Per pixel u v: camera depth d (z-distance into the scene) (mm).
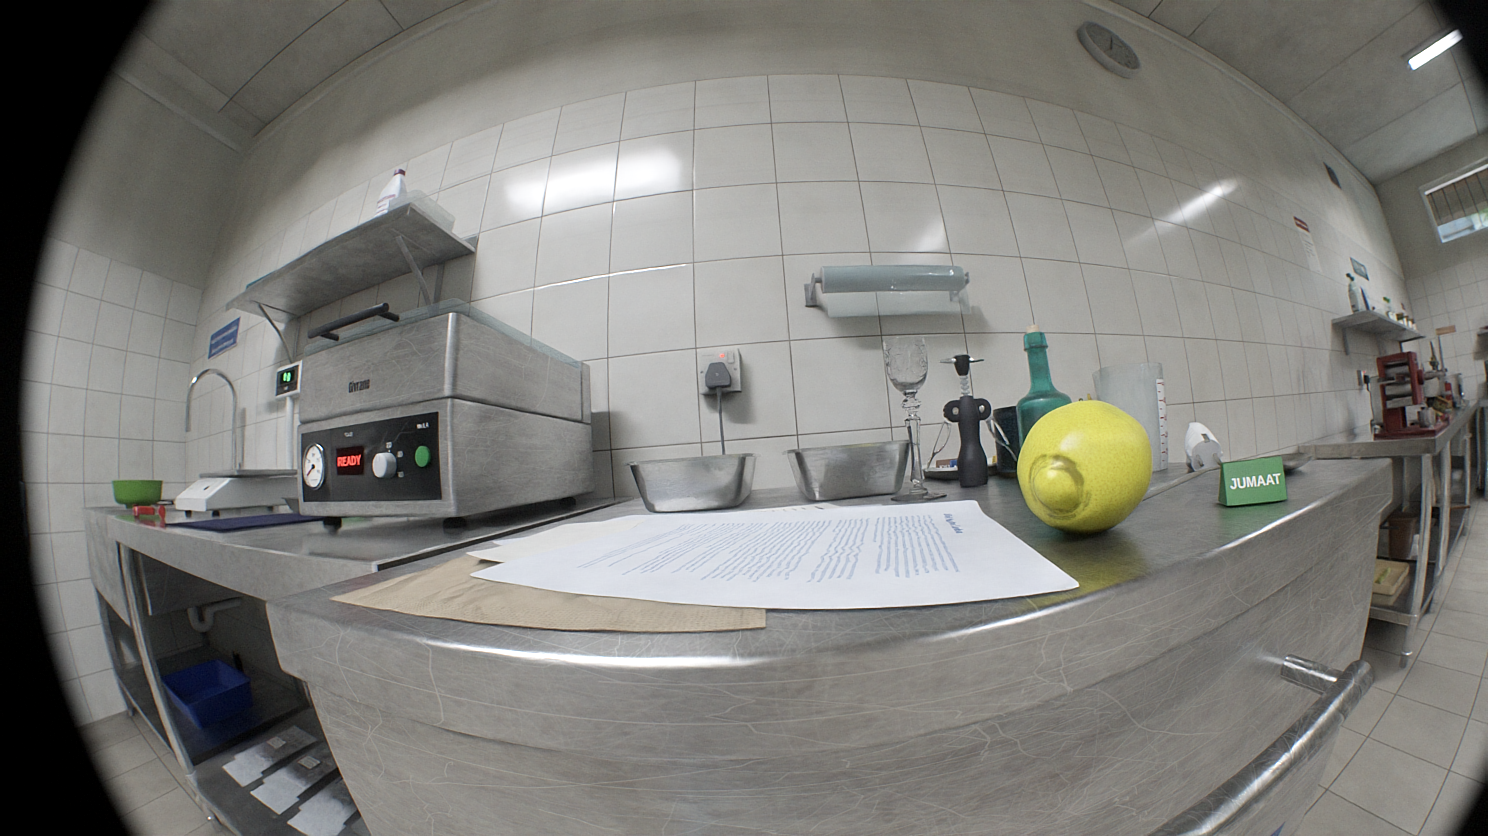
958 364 510
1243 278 985
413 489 373
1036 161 953
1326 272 1051
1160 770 127
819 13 958
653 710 110
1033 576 146
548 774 117
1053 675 116
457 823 111
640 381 871
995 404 902
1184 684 130
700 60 928
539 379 591
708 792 120
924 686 114
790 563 214
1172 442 924
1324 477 164
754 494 691
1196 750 128
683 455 866
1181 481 229
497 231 875
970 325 910
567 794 117
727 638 126
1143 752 127
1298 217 1056
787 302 894
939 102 950
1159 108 1017
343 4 595
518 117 897
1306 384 985
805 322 893
